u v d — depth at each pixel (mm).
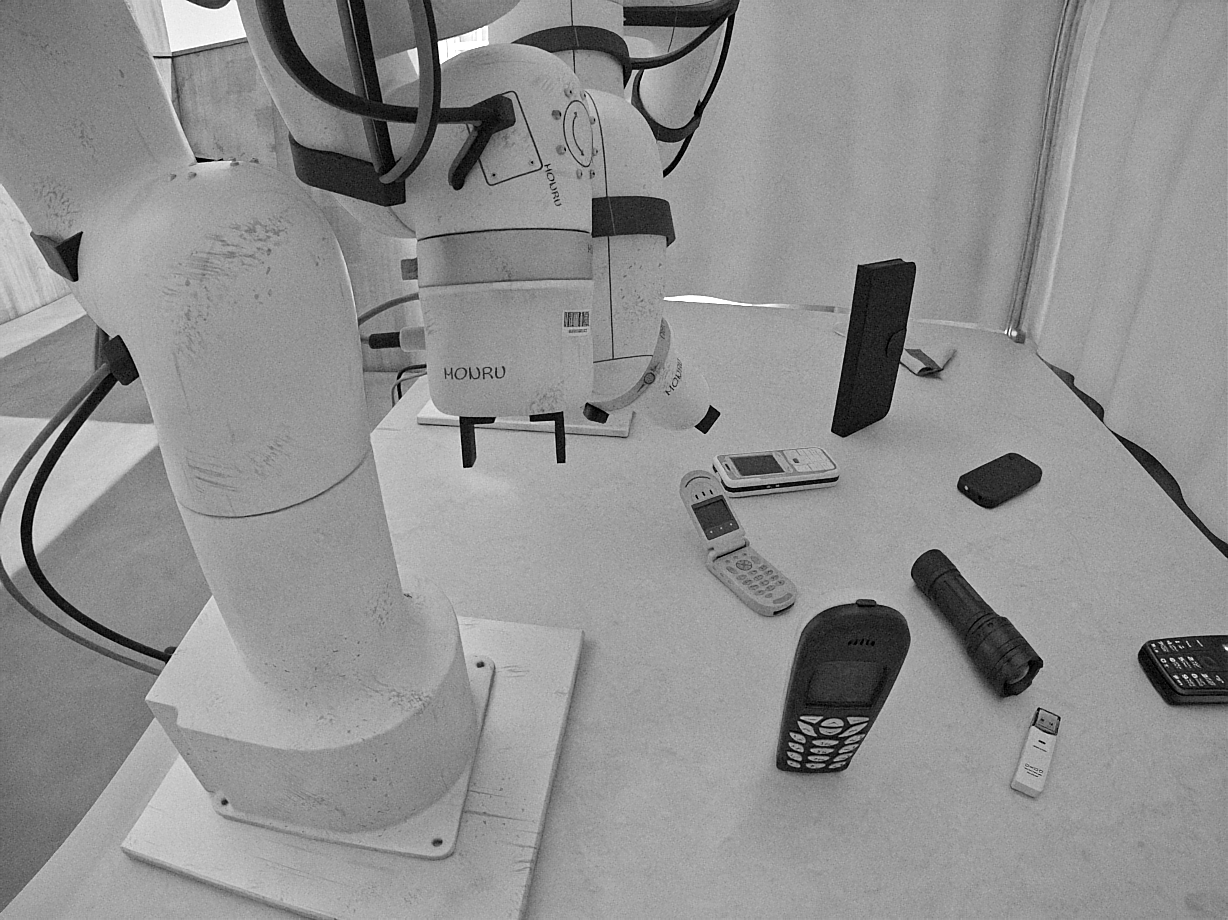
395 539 492
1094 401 780
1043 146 763
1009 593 437
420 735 266
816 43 782
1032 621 411
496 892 259
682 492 474
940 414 682
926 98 795
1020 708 347
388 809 271
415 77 284
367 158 260
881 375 629
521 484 558
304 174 265
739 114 850
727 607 435
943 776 314
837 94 821
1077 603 423
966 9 714
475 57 237
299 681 246
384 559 259
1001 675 345
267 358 183
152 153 225
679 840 293
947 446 622
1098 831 269
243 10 202
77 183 206
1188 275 537
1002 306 927
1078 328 780
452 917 247
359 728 249
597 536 500
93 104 202
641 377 420
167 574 1653
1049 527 505
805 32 775
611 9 320
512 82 234
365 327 2720
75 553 1699
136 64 213
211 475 194
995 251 896
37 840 962
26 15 180
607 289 340
